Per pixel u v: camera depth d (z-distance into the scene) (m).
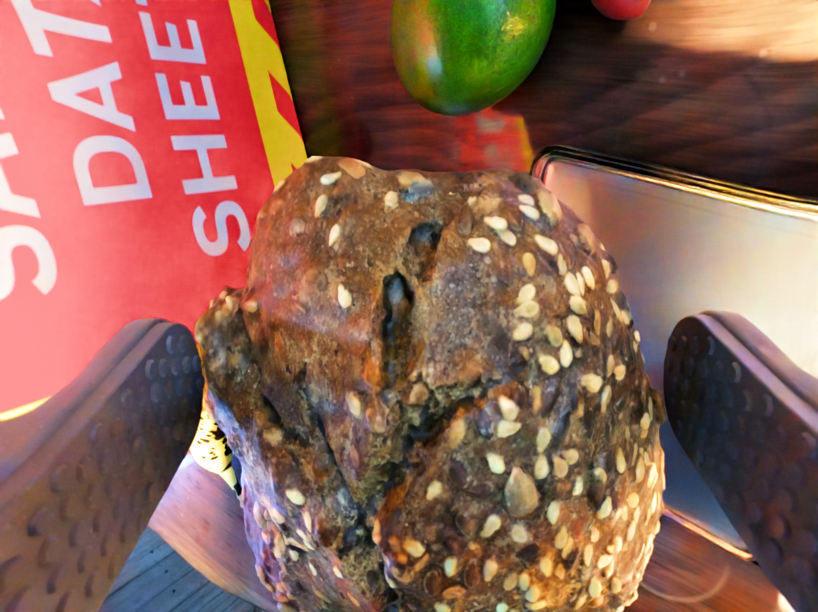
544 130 0.205
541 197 0.090
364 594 0.098
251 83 0.266
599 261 0.092
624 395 0.092
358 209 0.092
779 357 0.084
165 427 0.095
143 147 0.217
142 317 0.208
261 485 0.106
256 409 0.103
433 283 0.085
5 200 0.178
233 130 0.253
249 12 0.271
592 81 0.190
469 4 0.158
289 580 0.117
